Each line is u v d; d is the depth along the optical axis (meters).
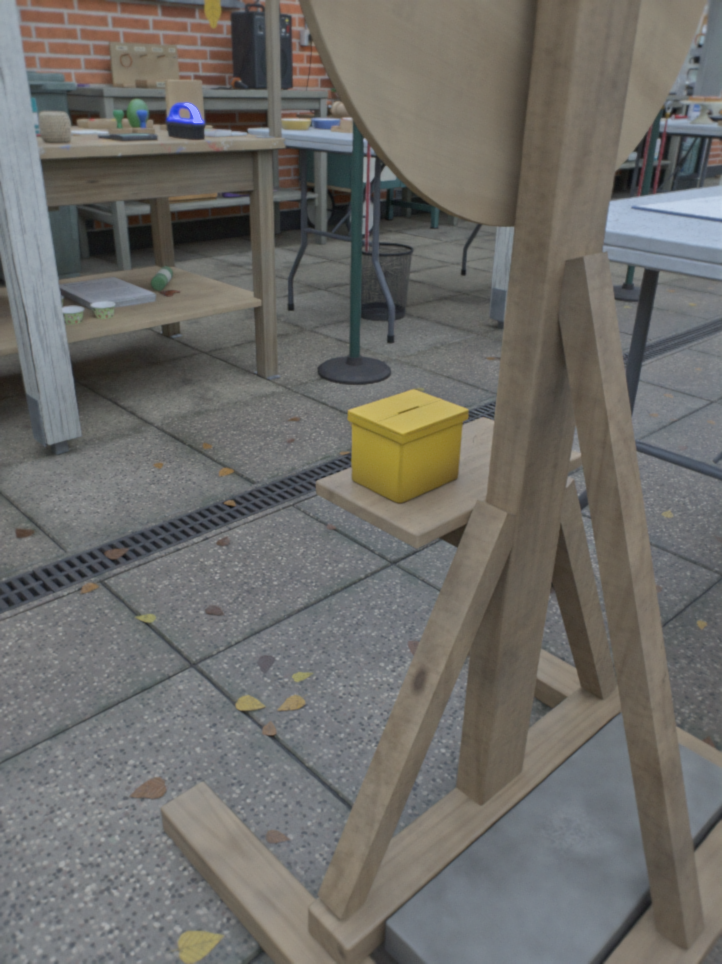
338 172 4.971
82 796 1.139
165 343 3.071
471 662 0.956
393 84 0.602
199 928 0.967
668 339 3.278
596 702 1.206
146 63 4.293
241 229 5.156
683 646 1.476
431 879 0.939
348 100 0.582
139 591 1.595
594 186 0.720
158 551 1.732
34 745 1.230
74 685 1.345
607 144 0.711
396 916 0.885
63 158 2.053
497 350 3.085
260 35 4.390
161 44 4.401
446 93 0.642
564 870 0.941
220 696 1.329
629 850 0.968
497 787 1.042
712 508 1.963
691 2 0.834
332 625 1.509
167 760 1.203
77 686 1.343
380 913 0.893
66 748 1.220
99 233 4.523
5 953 0.934
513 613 0.901
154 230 2.983
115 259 4.443
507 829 0.991
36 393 2.041
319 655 1.430
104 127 2.640
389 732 0.872
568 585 1.012
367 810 0.876
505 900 0.905
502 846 0.969
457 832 0.991
